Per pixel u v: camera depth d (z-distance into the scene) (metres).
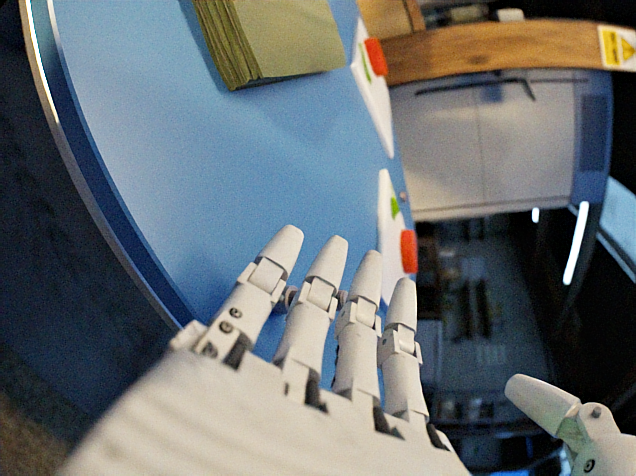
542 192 1.092
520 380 0.070
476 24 0.565
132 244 0.093
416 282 4.852
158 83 0.092
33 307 0.440
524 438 4.320
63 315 0.524
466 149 1.123
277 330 0.162
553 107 0.841
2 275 0.362
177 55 0.099
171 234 0.101
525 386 0.067
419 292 4.628
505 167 1.101
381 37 0.695
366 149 0.405
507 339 3.228
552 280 3.165
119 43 0.070
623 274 1.864
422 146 1.189
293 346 0.069
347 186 0.304
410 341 0.102
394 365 0.088
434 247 2.581
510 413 2.398
